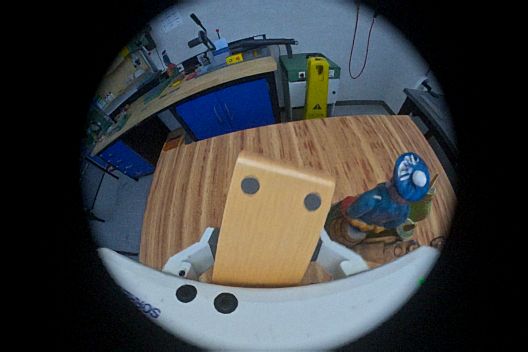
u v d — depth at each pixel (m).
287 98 1.213
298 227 0.055
